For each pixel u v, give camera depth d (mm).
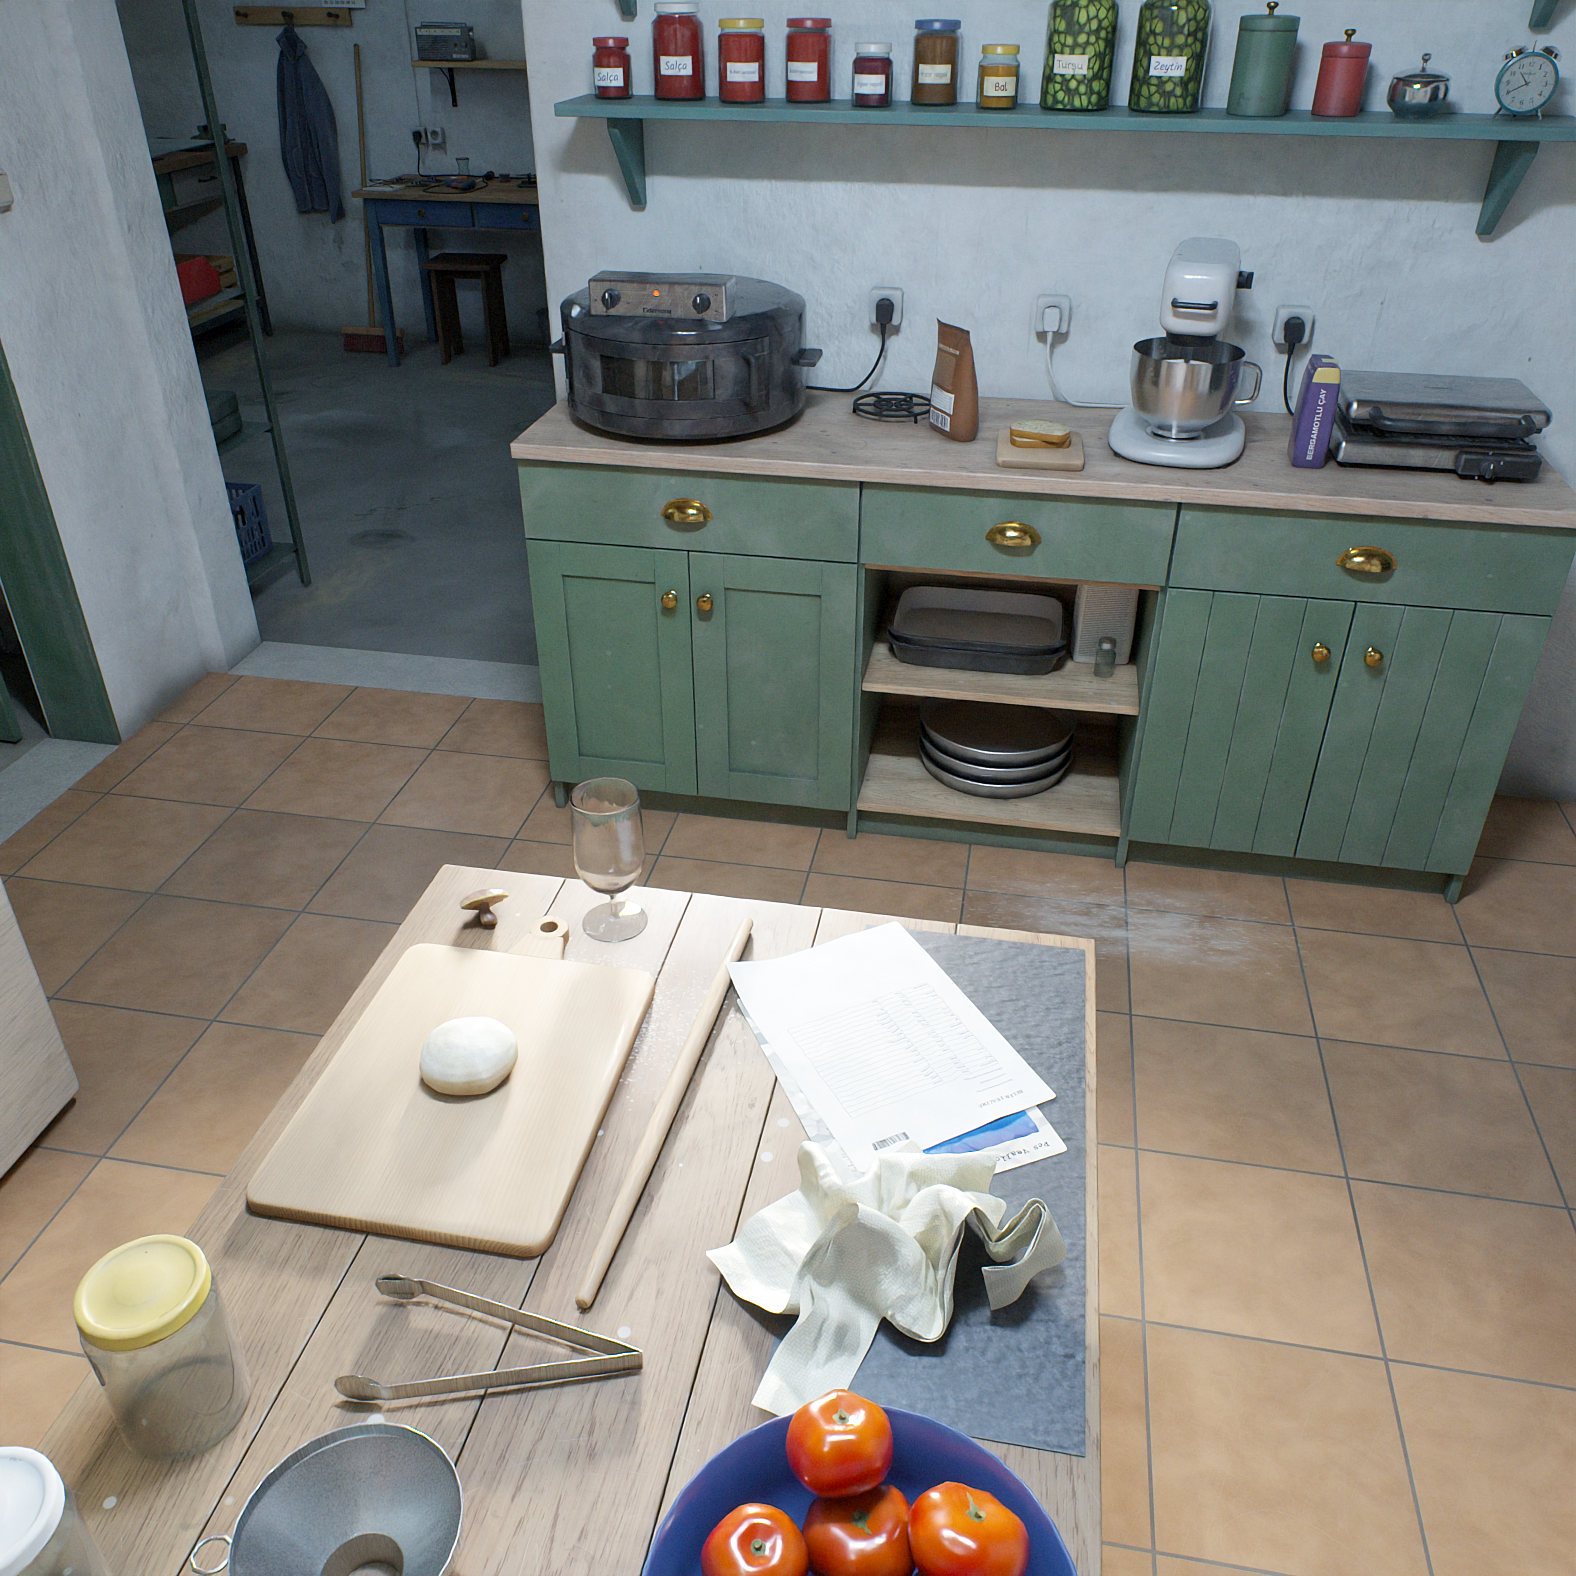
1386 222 2548
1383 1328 1910
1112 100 2526
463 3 5853
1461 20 2364
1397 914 2729
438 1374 1005
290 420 5528
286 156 6292
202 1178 2133
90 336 3040
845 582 2613
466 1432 966
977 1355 1019
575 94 2693
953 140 2611
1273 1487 1712
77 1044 2391
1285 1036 2422
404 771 3185
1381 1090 2308
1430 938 2663
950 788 2947
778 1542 789
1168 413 2419
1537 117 2319
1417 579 2406
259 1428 970
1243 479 2410
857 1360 1011
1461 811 2627
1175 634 2544
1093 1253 1100
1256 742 2630
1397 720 2553
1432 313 2615
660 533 2631
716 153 2703
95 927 2676
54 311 2922
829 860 2882
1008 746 2937
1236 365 2379
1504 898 2777
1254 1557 1637
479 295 6514
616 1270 1084
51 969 2566
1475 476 2429
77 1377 1836
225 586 3563
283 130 6219
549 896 1510
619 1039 1289
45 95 2834
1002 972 1400
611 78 2549
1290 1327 1911
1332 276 2612
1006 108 2467
